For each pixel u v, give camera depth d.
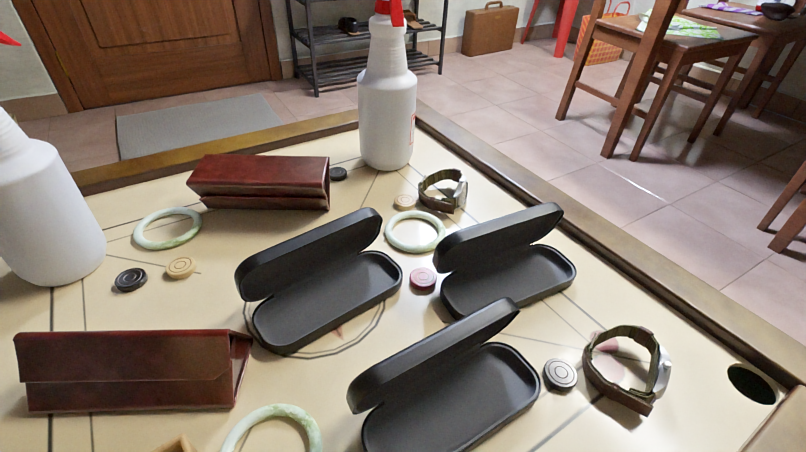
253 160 0.520
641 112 1.562
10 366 0.362
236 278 0.366
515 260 0.481
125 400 0.329
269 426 0.330
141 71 1.849
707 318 0.413
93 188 0.553
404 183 0.606
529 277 0.464
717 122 1.969
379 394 0.332
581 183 1.512
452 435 0.327
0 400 0.338
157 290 0.434
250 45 2.020
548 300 0.442
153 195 0.561
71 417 0.330
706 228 1.332
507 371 0.372
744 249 1.258
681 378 0.376
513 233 0.474
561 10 2.870
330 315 0.413
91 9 1.646
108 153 1.553
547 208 0.439
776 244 1.245
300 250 0.411
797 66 1.962
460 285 0.450
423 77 2.290
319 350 0.385
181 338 0.320
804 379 0.362
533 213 0.432
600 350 0.396
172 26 1.816
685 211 1.400
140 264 0.461
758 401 0.394
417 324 0.412
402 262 0.479
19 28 1.566
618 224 1.331
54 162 0.385
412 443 0.321
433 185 0.605
